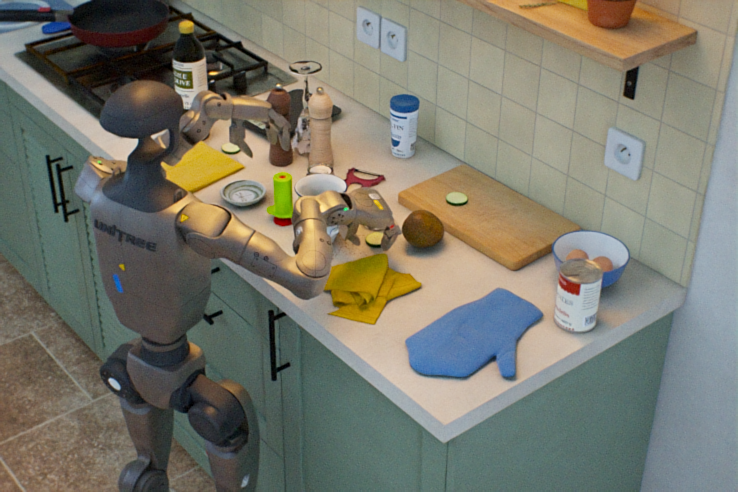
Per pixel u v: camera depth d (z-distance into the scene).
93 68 2.883
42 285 3.443
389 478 2.127
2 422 3.163
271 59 3.009
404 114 2.495
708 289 2.111
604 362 2.092
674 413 2.291
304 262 1.936
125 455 3.056
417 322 2.048
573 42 1.901
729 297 2.077
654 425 2.350
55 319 3.562
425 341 1.973
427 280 2.159
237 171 2.503
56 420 3.171
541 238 2.244
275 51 3.028
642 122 2.091
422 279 2.162
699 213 2.055
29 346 3.447
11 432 3.129
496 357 1.966
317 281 1.931
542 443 2.074
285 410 2.371
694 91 1.973
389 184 2.462
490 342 1.974
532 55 2.261
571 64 2.185
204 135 2.241
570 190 2.303
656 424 2.344
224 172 2.486
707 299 2.121
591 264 2.018
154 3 3.105
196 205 1.968
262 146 2.603
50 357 3.404
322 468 2.341
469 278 2.166
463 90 2.465
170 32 3.143
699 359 2.187
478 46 2.380
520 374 1.928
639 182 2.146
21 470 3.007
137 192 1.964
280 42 2.993
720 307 2.102
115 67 2.854
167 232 1.952
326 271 1.942
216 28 3.184
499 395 1.888
